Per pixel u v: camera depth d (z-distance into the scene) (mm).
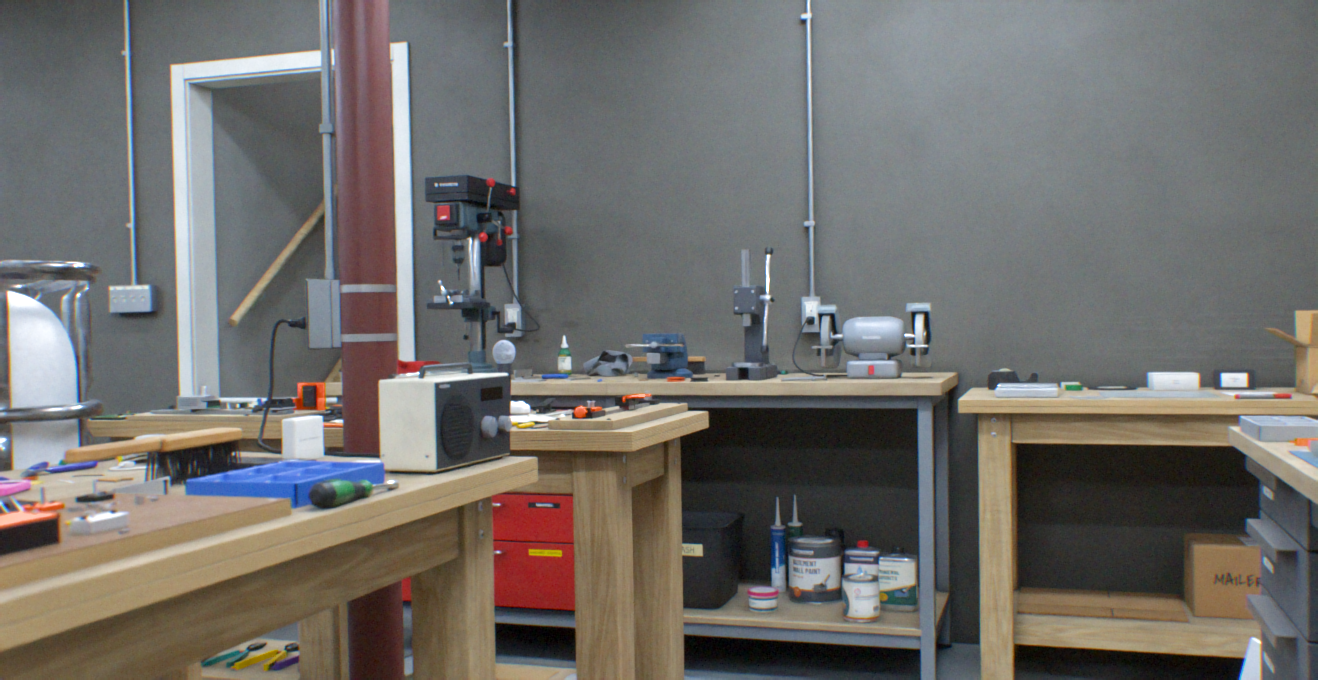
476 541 1739
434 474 1627
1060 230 3956
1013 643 3522
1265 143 3765
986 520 3475
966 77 4029
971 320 4050
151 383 5057
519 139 4522
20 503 1336
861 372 3692
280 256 5457
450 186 4054
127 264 5075
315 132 5840
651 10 4351
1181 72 3831
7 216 5257
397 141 4660
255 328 5390
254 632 1272
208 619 1203
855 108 4143
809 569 3870
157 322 5039
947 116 4052
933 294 4084
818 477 4222
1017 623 3544
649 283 4386
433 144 4630
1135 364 3900
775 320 4251
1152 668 3765
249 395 5346
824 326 3727
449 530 1683
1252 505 3809
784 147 4222
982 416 3469
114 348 5109
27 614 915
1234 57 3784
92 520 1078
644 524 2633
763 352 3767
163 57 4988
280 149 5574
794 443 4244
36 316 1973
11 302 1962
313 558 1374
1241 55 3778
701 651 4050
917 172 4087
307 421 1830
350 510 1336
